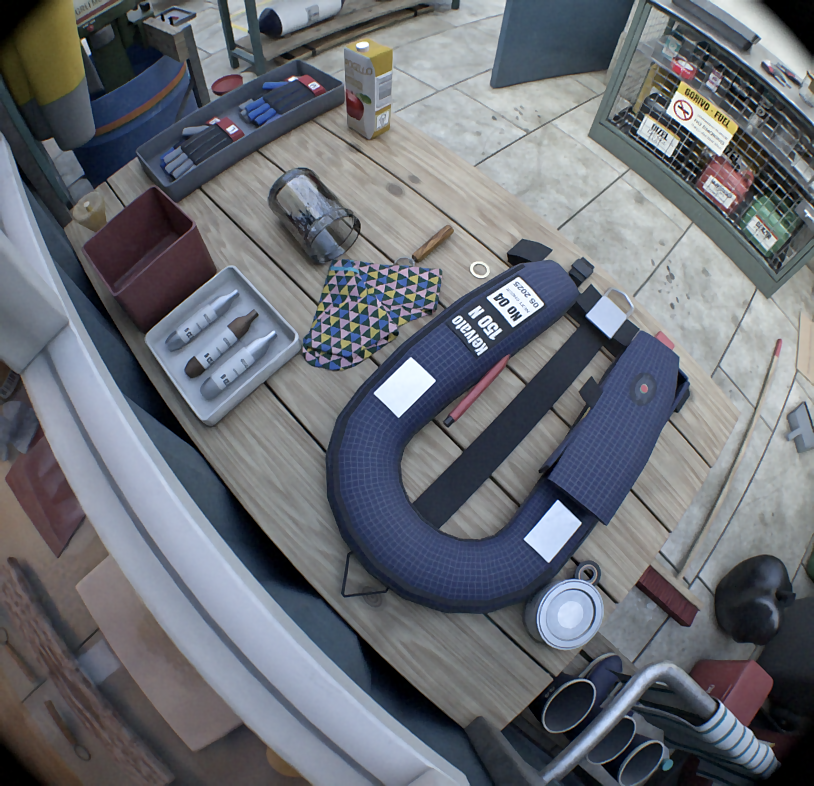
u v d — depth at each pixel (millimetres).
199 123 810
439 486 602
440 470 613
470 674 524
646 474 619
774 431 1560
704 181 1759
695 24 1135
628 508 602
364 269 707
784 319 1758
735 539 1407
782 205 1637
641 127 1815
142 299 596
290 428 624
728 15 1174
